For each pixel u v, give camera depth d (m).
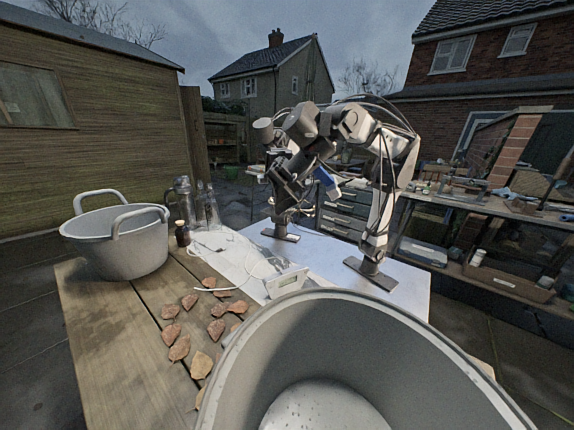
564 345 1.288
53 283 1.566
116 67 2.364
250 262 0.671
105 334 0.418
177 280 0.576
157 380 0.347
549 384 1.071
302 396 0.331
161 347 0.399
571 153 4.849
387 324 0.284
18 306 1.358
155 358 0.380
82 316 0.455
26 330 1.206
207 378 0.353
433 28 7.795
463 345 1.252
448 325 1.382
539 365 1.161
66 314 0.458
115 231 0.456
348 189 1.736
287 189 0.426
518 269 1.396
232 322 0.459
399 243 1.839
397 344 0.279
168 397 0.326
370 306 0.291
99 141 2.439
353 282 0.671
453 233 2.183
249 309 0.494
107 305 0.485
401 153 0.481
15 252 1.906
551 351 1.245
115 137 2.543
